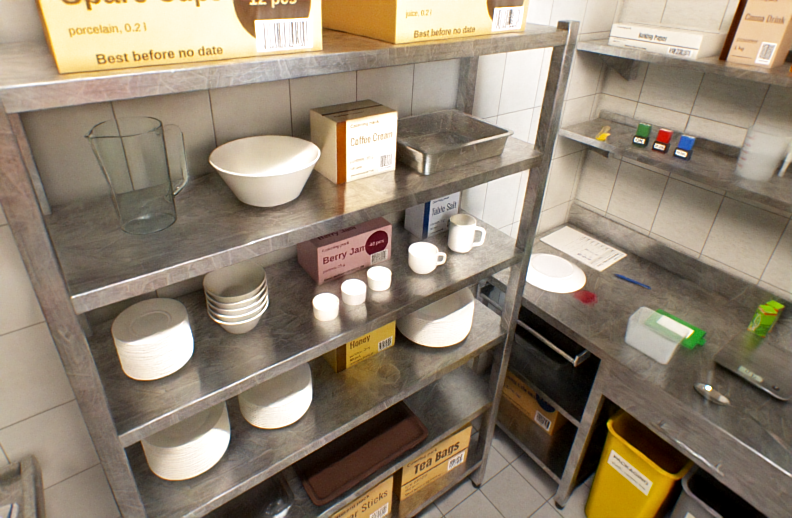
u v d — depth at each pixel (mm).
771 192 1419
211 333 1123
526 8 1105
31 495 1090
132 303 1179
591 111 2039
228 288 1138
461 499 2001
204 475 1152
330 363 1456
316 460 1544
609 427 1718
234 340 1105
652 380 1447
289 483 1479
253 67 750
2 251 970
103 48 655
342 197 1050
